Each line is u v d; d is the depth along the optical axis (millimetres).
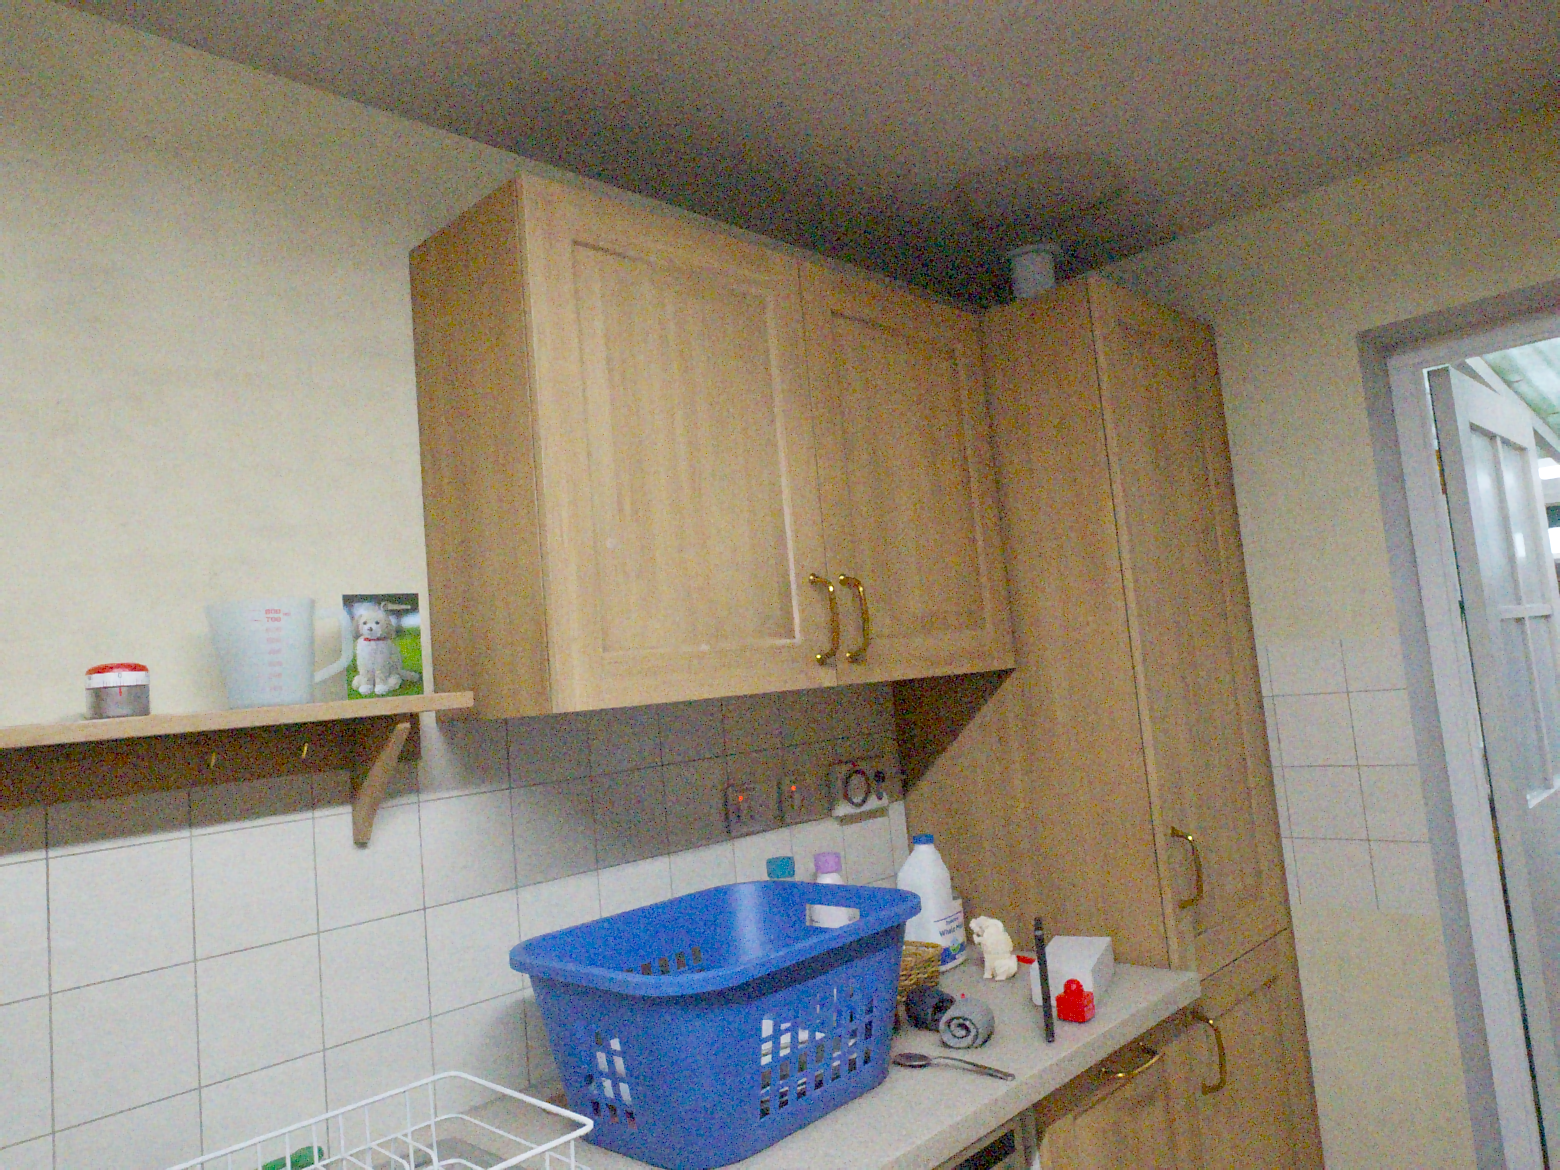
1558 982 2361
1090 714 2019
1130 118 1893
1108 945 1893
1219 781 2117
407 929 1515
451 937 1559
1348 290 2221
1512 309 2149
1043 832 2086
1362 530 2199
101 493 1316
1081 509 2035
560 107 1693
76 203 1339
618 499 1477
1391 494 2245
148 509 1351
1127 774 1967
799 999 1355
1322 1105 2244
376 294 1609
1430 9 1641
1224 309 2399
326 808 1457
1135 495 2019
